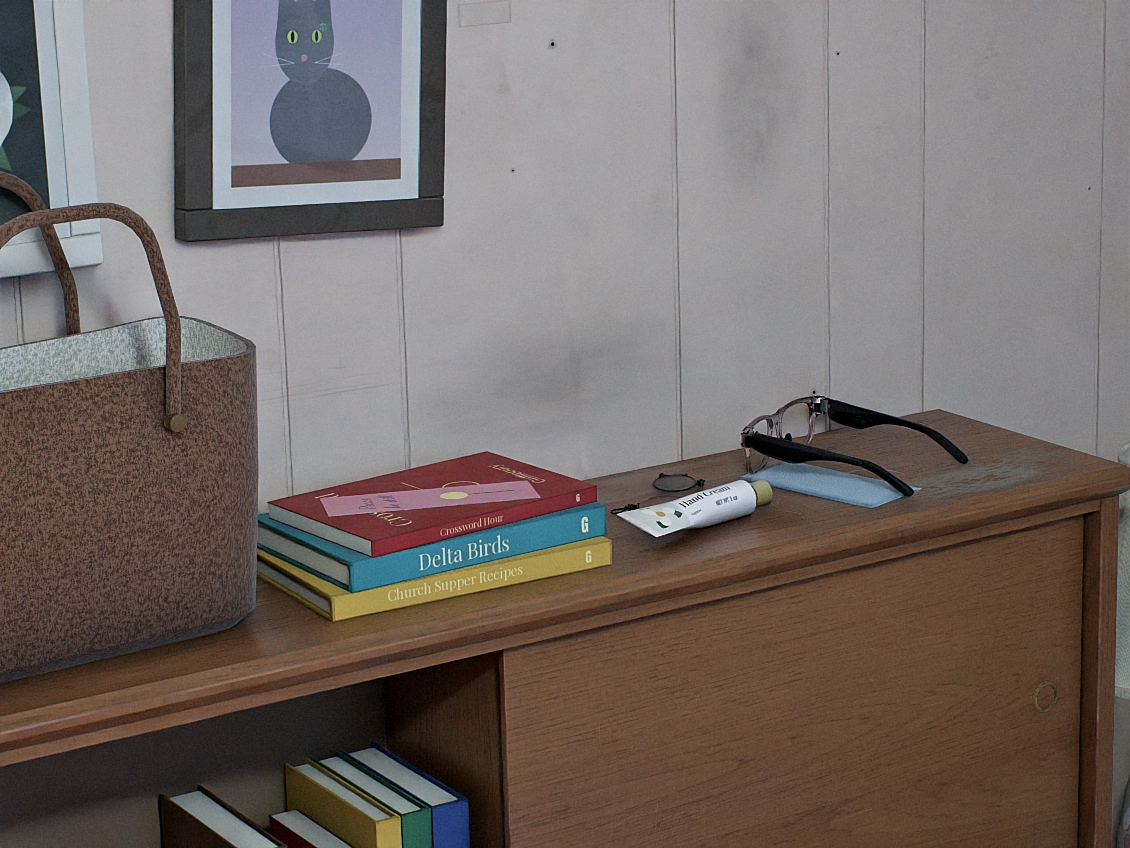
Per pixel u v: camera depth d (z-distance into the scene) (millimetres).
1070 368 2493
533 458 2204
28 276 1947
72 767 2020
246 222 2002
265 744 2103
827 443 2307
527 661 1972
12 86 1892
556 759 2003
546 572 1980
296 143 2015
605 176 2187
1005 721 2234
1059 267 2462
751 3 2229
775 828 2127
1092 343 2502
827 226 2316
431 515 1954
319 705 2122
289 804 2107
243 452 1856
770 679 2095
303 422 2086
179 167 1976
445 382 2146
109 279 1980
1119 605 2392
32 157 1909
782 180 2280
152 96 1970
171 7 1964
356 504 1983
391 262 2100
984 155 2390
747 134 2252
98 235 1943
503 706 1972
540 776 1999
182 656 1840
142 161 1975
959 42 2351
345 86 2027
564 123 2157
